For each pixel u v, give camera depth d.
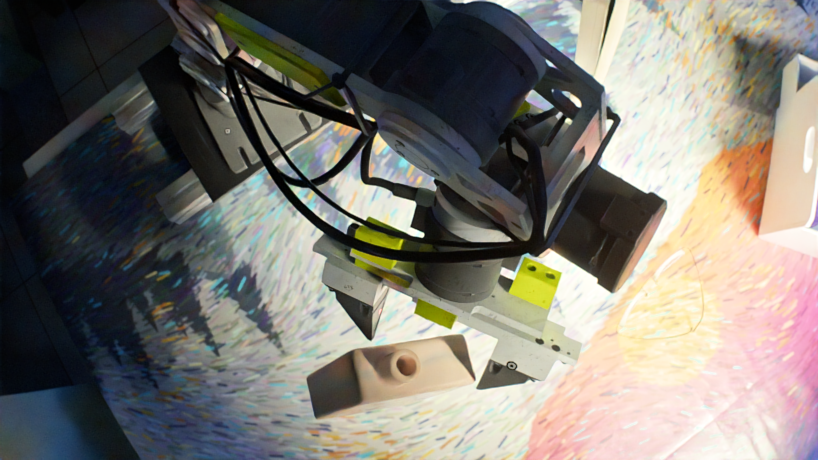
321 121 0.820
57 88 1.718
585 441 0.798
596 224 0.348
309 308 0.834
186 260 0.847
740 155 0.844
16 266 1.647
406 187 0.424
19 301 1.632
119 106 0.839
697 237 0.830
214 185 0.813
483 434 0.804
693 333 0.813
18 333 1.619
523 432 0.803
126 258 0.850
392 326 0.827
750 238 0.828
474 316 0.443
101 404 1.063
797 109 0.764
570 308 0.823
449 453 0.802
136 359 0.830
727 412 0.795
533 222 0.307
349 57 0.324
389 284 0.471
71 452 0.877
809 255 0.821
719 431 0.792
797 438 0.784
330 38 0.330
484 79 0.297
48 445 0.829
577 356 0.446
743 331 0.810
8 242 1.657
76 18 1.749
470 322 0.446
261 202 0.855
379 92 0.312
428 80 0.287
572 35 0.875
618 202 0.337
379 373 0.469
